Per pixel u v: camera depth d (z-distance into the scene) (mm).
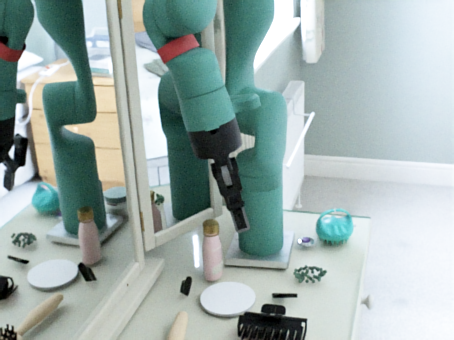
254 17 1060
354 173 3352
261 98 1118
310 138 3357
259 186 1177
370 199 3139
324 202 3130
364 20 3037
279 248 1251
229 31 1089
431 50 3005
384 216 2968
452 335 2140
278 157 1173
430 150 3203
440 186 3241
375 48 3076
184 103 890
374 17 3018
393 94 3142
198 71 866
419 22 2968
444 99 3080
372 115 3215
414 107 3138
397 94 3136
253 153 1146
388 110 3181
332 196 3188
